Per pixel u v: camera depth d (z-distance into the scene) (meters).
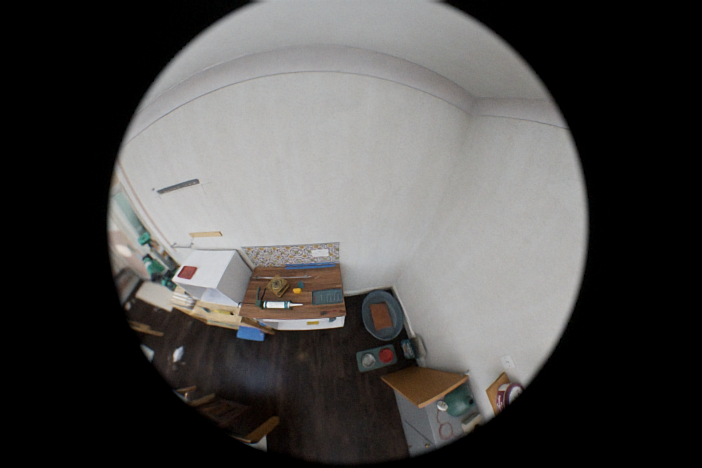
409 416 0.437
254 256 0.997
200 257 0.766
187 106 0.269
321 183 0.716
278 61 0.289
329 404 0.686
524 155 0.287
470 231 0.680
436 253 1.009
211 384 0.502
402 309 1.523
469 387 0.358
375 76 0.399
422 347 0.965
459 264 0.763
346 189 0.764
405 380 0.701
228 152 0.497
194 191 0.553
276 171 0.626
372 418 0.561
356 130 0.565
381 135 0.593
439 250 0.974
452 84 0.363
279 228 0.865
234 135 0.457
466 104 0.458
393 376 0.858
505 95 0.231
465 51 0.146
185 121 0.308
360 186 0.765
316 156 0.618
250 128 0.461
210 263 0.746
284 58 0.284
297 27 0.153
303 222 0.867
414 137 0.610
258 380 0.755
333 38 0.221
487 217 0.554
